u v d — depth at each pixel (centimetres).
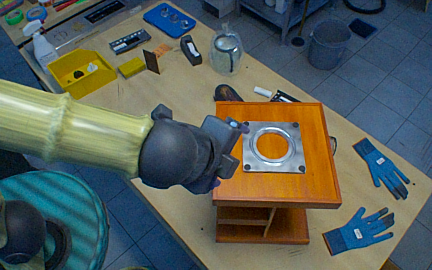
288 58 276.8
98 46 159.8
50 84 145.7
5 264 58.2
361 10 309.1
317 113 89.8
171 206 112.0
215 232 106.8
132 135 31.9
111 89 143.5
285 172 79.3
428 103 247.1
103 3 171.9
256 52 281.7
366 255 101.8
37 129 28.2
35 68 151.8
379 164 118.8
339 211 110.4
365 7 317.3
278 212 106.2
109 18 164.3
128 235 192.5
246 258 102.0
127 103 138.8
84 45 160.4
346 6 318.0
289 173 79.3
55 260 65.4
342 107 245.6
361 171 118.9
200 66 151.1
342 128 129.9
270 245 104.2
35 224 56.7
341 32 261.2
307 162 81.0
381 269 166.2
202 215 110.1
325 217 109.2
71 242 67.6
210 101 138.8
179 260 184.0
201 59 149.1
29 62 154.3
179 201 113.0
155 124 34.3
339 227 106.4
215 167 42.6
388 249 102.6
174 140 33.2
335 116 133.4
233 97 134.1
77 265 65.2
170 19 168.8
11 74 271.0
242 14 312.2
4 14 170.8
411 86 257.2
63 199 73.5
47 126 28.5
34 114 28.1
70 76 147.5
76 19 164.5
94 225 70.3
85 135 29.9
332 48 247.9
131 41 156.9
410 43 287.1
